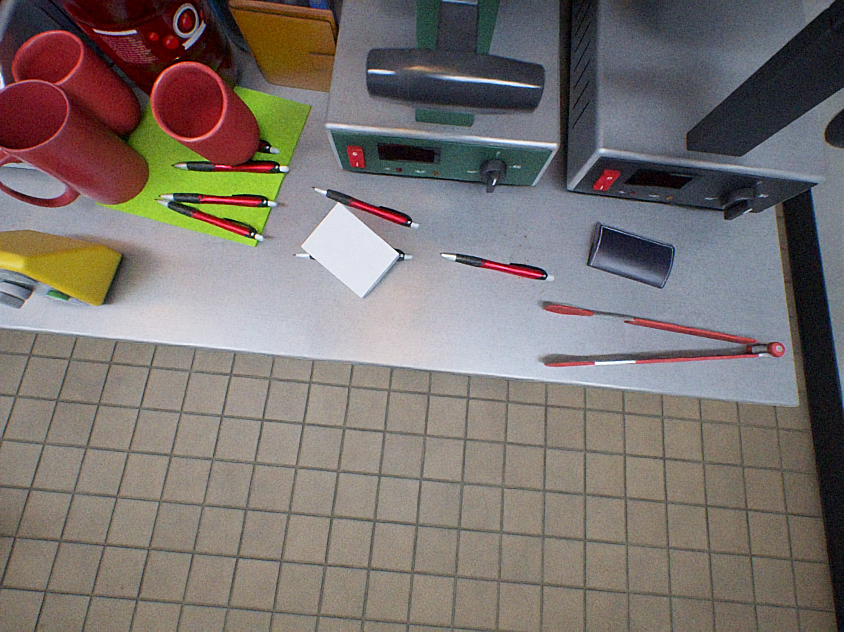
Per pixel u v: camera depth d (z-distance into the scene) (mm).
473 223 413
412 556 1139
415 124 337
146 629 1073
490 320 389
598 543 1166
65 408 1196
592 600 1130
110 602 1084
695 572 1158
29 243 324
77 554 1107
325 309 386
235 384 1231
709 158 340
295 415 1217
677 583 1149
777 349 363
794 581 1164
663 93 354
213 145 339
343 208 363
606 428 1244
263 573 1114
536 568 1144
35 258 301
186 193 393
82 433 1181
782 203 1454
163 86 329
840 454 1178
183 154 415
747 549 1178
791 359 392
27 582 1087
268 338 377
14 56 344
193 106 369
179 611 1085
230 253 395
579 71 409
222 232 397
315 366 1253
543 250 409
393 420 1224
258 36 378
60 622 1069
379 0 365
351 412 1225
